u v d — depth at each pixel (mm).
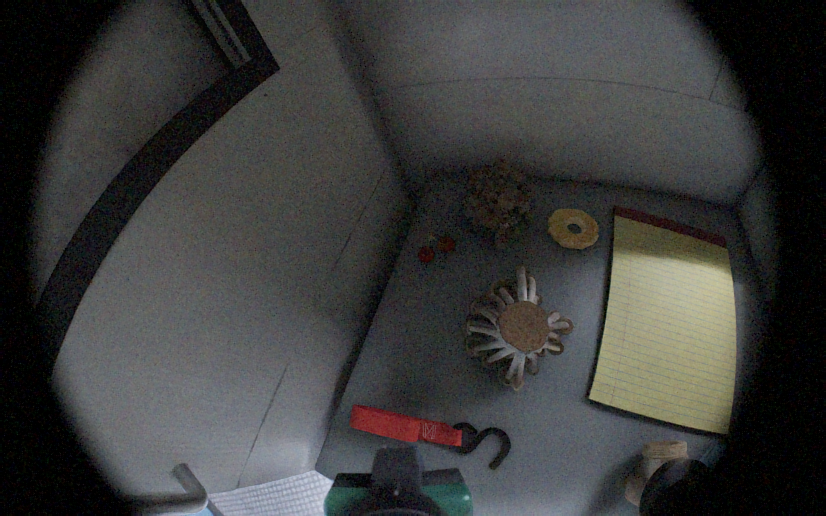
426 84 358
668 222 289
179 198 139
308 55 212
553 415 231
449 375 292
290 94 207
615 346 240
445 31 278
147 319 125
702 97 186
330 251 299
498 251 365
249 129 179
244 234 192
